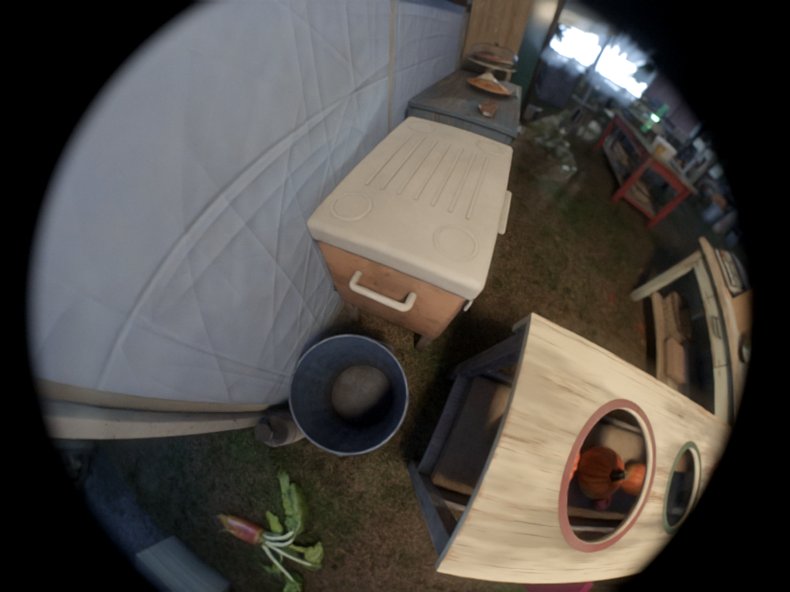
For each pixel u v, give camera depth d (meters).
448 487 0.677
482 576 0.235
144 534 0.579
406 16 0.399
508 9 0.539
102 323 0.175
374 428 0.838
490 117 0.633
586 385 0.370
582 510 0.589
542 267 1.331
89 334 0.157
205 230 0.308
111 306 0.185
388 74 0.535
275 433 0.615
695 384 0.972
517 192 1.607
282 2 0.156
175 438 0.878
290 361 0.822
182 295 0.308
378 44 0.406
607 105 3.484
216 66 0.166
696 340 1.121
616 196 1.632
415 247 0.414
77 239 0.117
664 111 3.239
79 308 0.138
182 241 0.273
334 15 0.245
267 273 0.519
